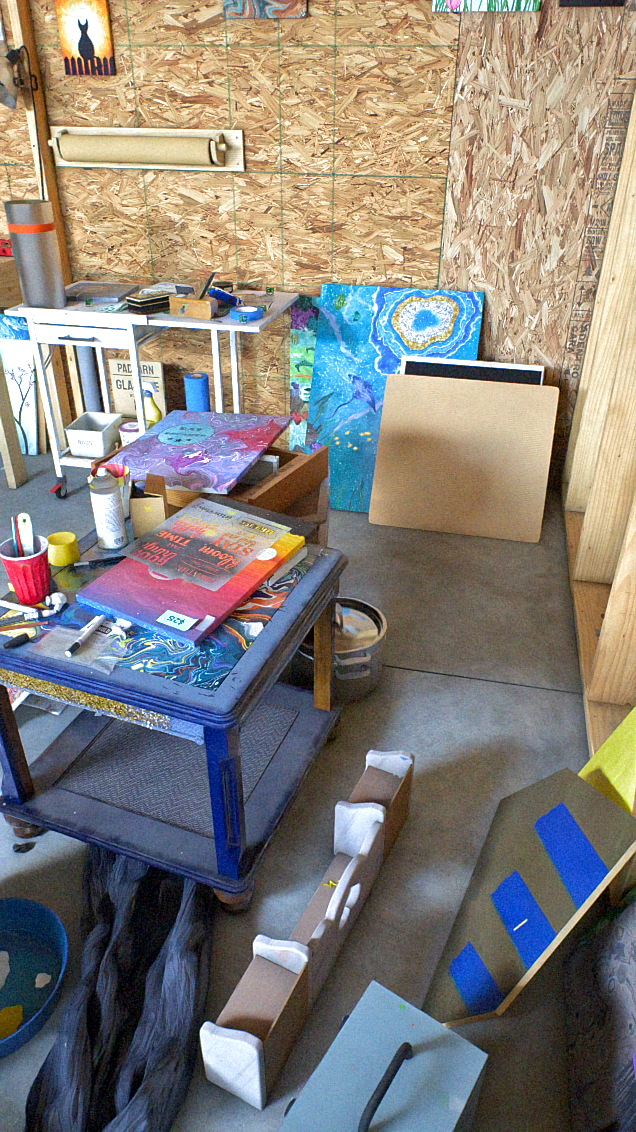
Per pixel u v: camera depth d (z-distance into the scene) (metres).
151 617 1.470
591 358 3.036
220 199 3.039
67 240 3.255
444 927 1.554
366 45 2.674
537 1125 1.254
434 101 2.717
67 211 3.192
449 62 2.649
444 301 3.024
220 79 2.823
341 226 2.996
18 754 1.622
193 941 1.441
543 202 2.807
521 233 2.875
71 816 1.642
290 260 3.103
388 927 1.553
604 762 1.724
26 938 1.520
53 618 1.496
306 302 3.157
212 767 1.362
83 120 2.996
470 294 3.004
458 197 2.857
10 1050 1.326
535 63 2.599
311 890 1.624
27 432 3.571
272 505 1.983
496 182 2.806
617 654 2.004
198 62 2.810
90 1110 1.248
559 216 2.819
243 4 2.673
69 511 3.114
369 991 1.130
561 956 1.504
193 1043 1.317
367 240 3.002
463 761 1.950
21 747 1.627
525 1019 1.399
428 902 1.603
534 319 3.022
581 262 2.882
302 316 3.184
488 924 1.449
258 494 1.913
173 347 3.403
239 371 3.395
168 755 1.803
